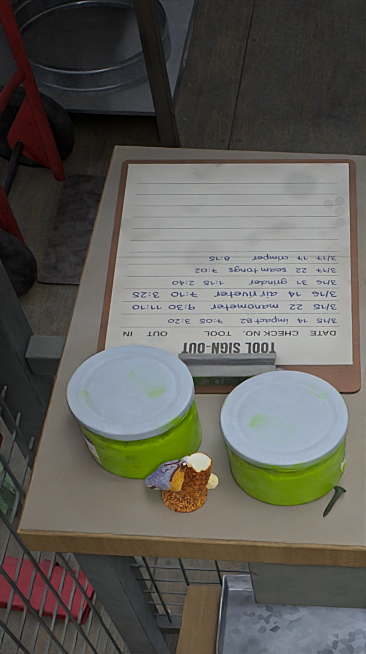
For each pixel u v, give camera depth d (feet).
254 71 8.114
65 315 6.890
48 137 7.112
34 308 6.919
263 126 7.803
